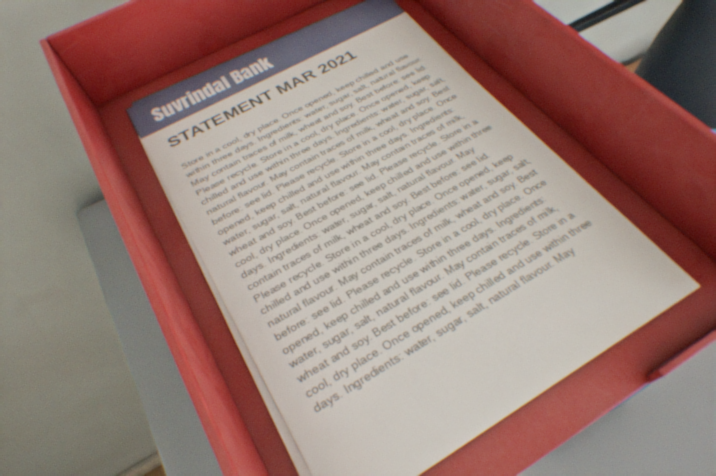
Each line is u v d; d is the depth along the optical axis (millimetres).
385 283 265
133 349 469
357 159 308
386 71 342
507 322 249
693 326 241
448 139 308
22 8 399
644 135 254
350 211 290
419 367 242
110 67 340
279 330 259
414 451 224
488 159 298
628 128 260
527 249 267
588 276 256
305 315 261
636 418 398
